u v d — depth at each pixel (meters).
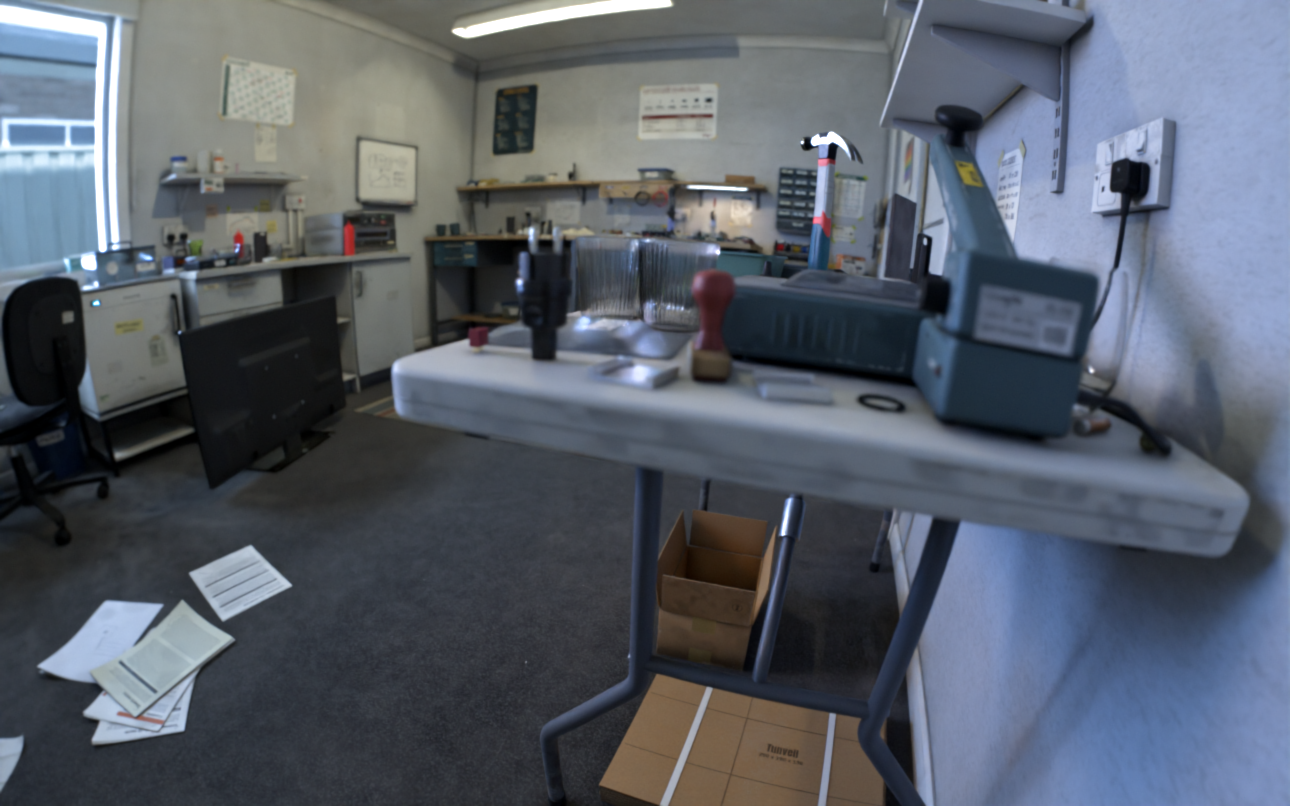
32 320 0.883
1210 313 0.283
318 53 2.355
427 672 0.949
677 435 0.291
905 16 1.030
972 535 0.835
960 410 0.266
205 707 0.723
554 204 3.947
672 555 1.134
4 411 0.913
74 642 0.733
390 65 2.915
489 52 3.472
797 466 0.275
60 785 0.449
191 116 1.770
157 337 1.581
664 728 0.832
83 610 0.832
